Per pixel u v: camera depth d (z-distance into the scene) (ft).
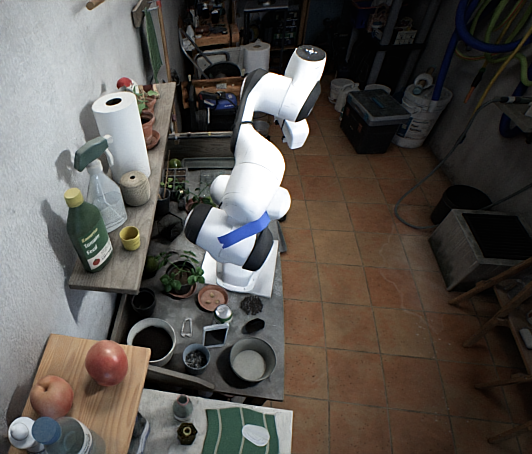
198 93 7.687
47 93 1.952
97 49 2.676
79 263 2.476
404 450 3.831
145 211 2.552
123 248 2.412
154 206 2.558
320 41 9.631
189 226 2.319
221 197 2.931
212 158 4.966
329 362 5.037
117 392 1.854
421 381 4.211
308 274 6.101
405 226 5.749
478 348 4.041
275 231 3.869
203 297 3.731
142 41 4.294
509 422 3.347
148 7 4.247
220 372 3.188
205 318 3.589
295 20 9.727
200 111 7.138
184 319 3.679
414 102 5.950
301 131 2.382
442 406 3.888
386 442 4.001
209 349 3.372
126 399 1.811
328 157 7.615
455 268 4.524
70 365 2.059
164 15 6.213
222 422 2.790
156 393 3.193
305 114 2.003
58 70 2.057
